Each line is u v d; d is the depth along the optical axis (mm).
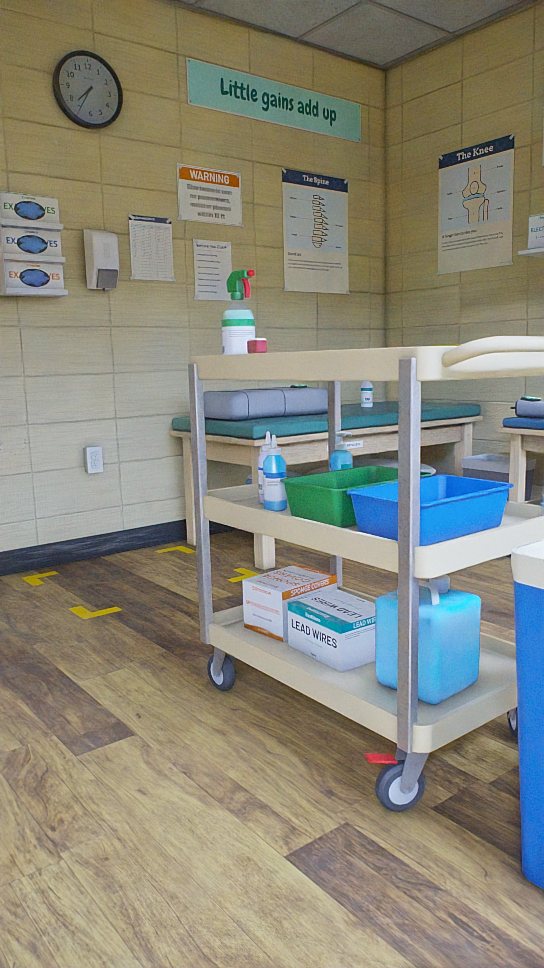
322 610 1677
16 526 3030
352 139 3901
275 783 1474
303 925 1096
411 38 3612
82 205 3039
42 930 1098
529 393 3534
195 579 2888
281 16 3346
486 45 3475
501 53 3418
